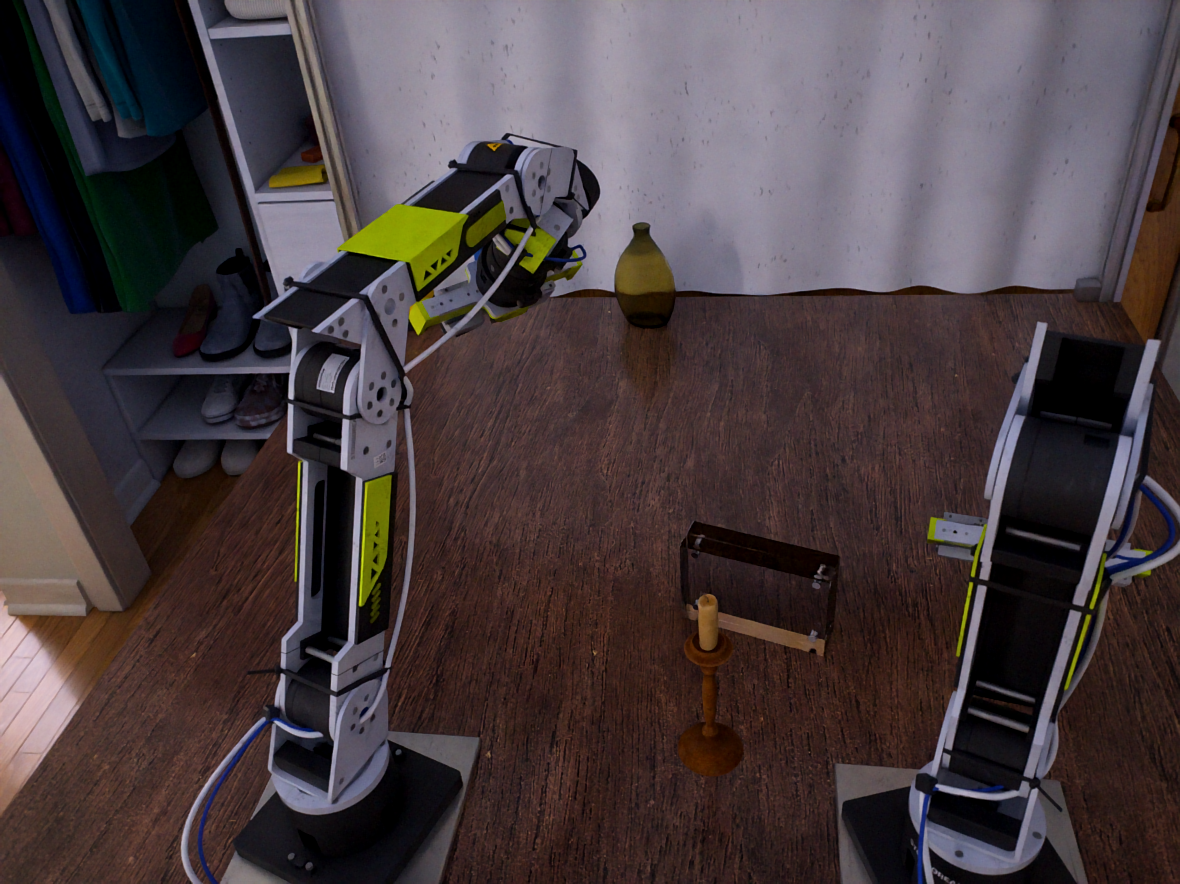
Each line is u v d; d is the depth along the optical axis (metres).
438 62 1.462
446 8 1.409
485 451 1.306
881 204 1.490
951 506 1.139
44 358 2.013
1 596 2.367
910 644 0.977
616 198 1.543
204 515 2.557
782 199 1.497
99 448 2.470
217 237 2.583
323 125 1.503
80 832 0.884
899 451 1.231
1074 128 1.392
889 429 1.270
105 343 2.497
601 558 1.117
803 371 1.399
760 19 1.358
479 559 1.133
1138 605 0.994
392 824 0.833
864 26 1.352
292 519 1.222
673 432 1.305
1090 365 0.558
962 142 1.426
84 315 2.416
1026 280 1.539
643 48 1.398
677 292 1.683
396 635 0.787
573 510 1.190
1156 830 0.800
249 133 2.037
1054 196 1.453
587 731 0.924
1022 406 0.567
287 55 2.219
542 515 1.188
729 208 1.527
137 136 1.942
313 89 1.468
